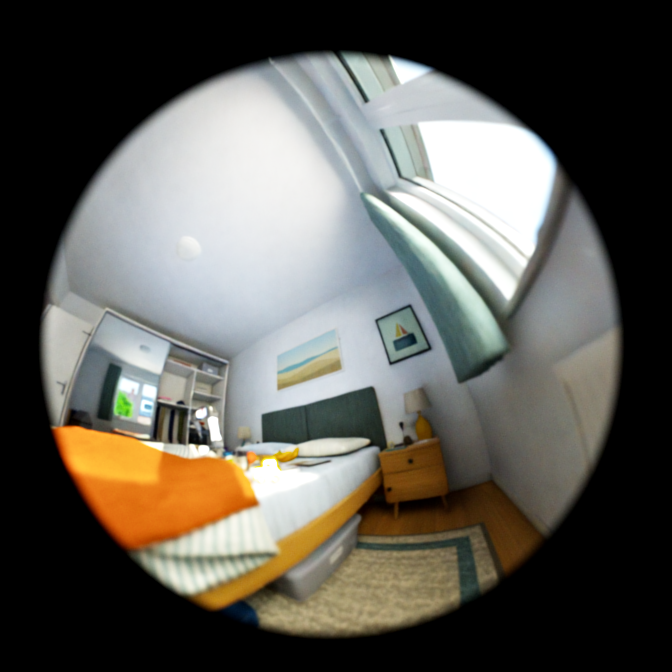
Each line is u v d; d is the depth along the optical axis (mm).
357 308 2117
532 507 252
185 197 887
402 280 1913
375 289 2079
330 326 2241
